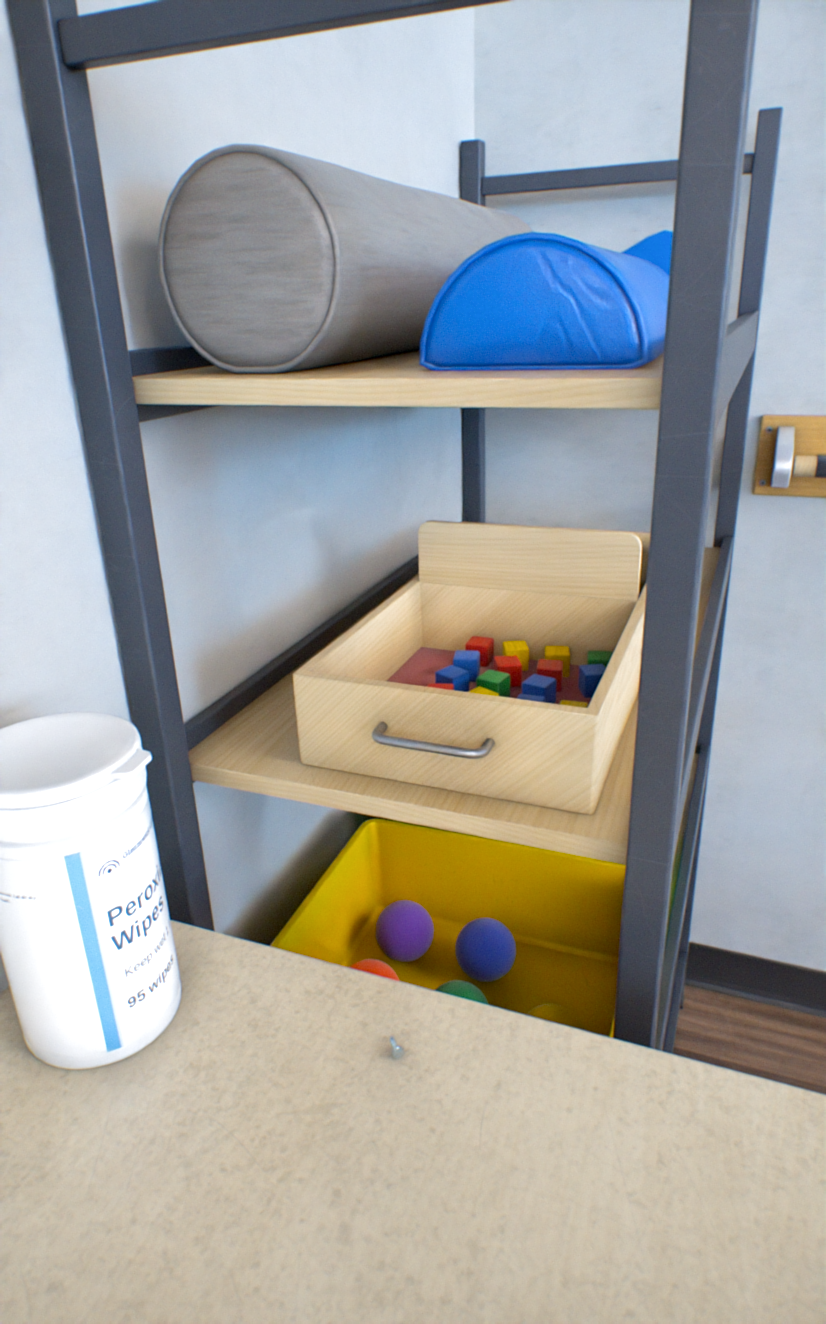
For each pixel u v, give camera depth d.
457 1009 0.586
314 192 0.564
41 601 0.614
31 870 0.489
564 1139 0.492
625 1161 0.479
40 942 0.508
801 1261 0.426
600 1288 0.418
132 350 0.657
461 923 1.075
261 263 0.592
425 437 1.274
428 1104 0.517
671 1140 0.490
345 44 0.927
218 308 0.616
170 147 0.687
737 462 1.278
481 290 0.568
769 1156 0.479
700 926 1.683
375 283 0.628
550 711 0.635
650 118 1.229
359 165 0.987
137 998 0.547
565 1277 0.423
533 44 1.250
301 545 0.960
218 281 0.609
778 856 1.568
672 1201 0.457
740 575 1.413
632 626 0.787
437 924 1.080
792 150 1.182
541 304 0.558
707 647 0.911
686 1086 0.523
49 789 0.474
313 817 1.066
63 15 0.533
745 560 1.401
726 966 1.690
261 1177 0.477
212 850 0.860
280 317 0.601
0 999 0.608
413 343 0.790
